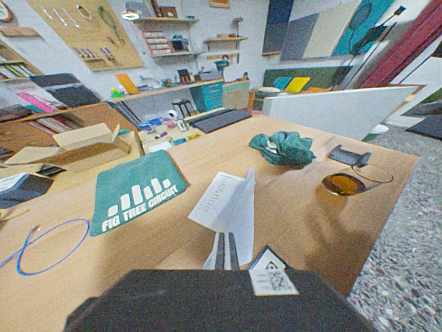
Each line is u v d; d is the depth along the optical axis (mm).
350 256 205
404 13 1109
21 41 1051
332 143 455
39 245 271
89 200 358
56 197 381
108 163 533
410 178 1035
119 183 360
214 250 75
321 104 928
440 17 965
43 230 298
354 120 1011
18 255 259
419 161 1168
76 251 254
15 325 183
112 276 216
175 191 314
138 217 300
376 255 681
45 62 1184
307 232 238
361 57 1669
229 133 604
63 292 206
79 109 1297
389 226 782
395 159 362
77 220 310
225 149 496
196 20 1450
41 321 183
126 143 647
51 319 184
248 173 343
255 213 278
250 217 239
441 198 883
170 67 1765
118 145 534
